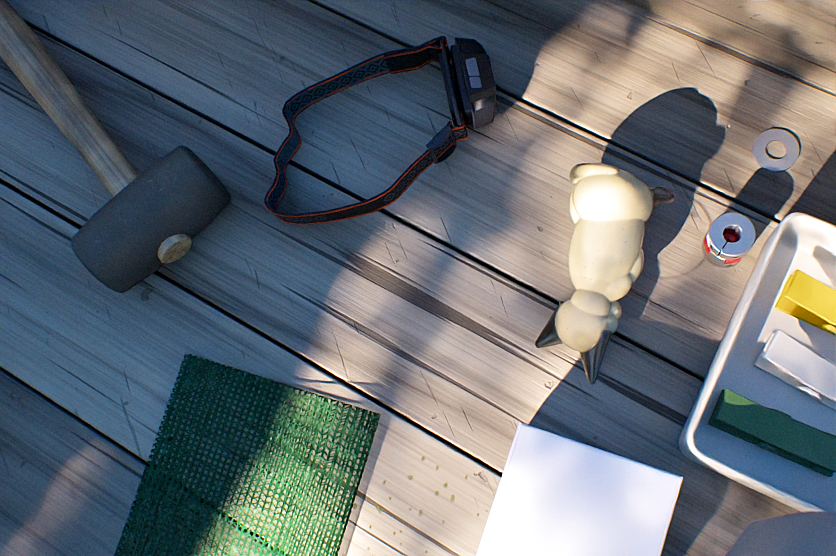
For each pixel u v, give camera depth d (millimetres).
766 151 627
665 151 638
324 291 654
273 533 617
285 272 662
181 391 655
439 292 641
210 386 648
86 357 672
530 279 633
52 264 692
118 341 671
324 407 627
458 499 609
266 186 679
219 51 709
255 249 669
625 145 644
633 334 615
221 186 652
